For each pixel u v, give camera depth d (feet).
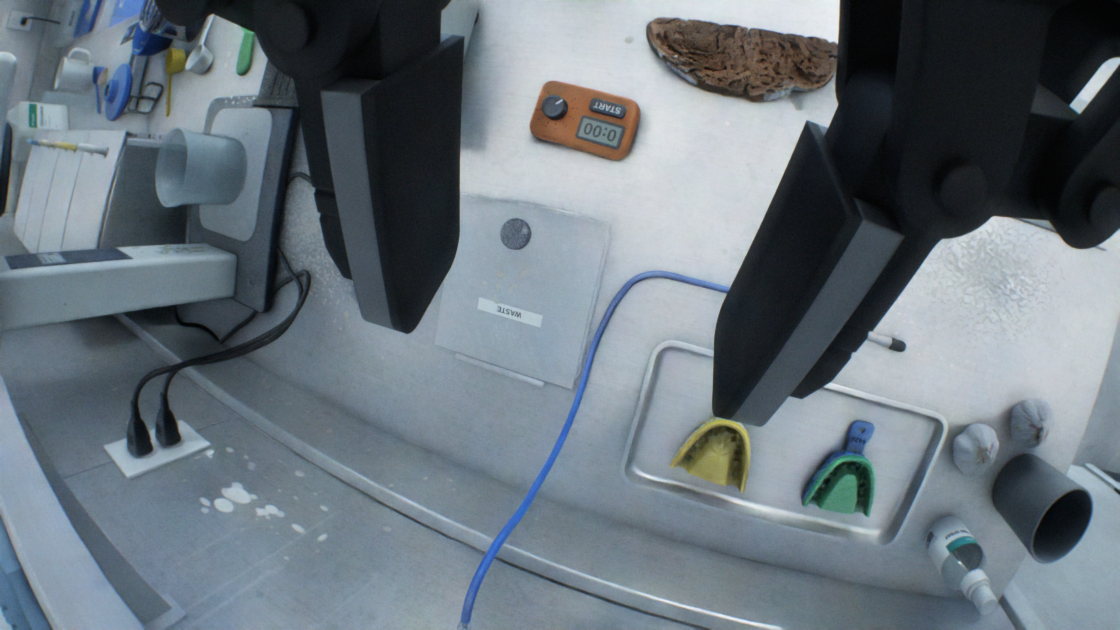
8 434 0.297
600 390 1.538
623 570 1.322
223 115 1.865
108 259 1.277
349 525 1.308
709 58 1.280
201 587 0.844
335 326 1.839
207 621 0.759
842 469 1.282
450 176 0.223
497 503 1.540
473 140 1.569
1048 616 1.100
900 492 1.270
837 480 1.274
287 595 0.952
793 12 1.217
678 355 1.446
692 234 1.400
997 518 1.161
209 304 2.129
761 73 1.235
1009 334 1.119
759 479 1.410
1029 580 1.380
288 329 1.934
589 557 1.357
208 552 0.964
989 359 1.150
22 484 0.257
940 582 1.240
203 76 2.023
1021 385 1.114
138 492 1.026
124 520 0.897
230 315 2.072
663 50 1.308
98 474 0.991
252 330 2.022
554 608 1.194
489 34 1.509
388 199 0.166
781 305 0.169
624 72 1.398
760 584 1.322
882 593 1.278
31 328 1.507
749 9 1.257
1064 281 1.029
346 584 1.069
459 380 1.686
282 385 1.910
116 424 1.257
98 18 2.668
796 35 1.183
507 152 1.538
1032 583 1.353
